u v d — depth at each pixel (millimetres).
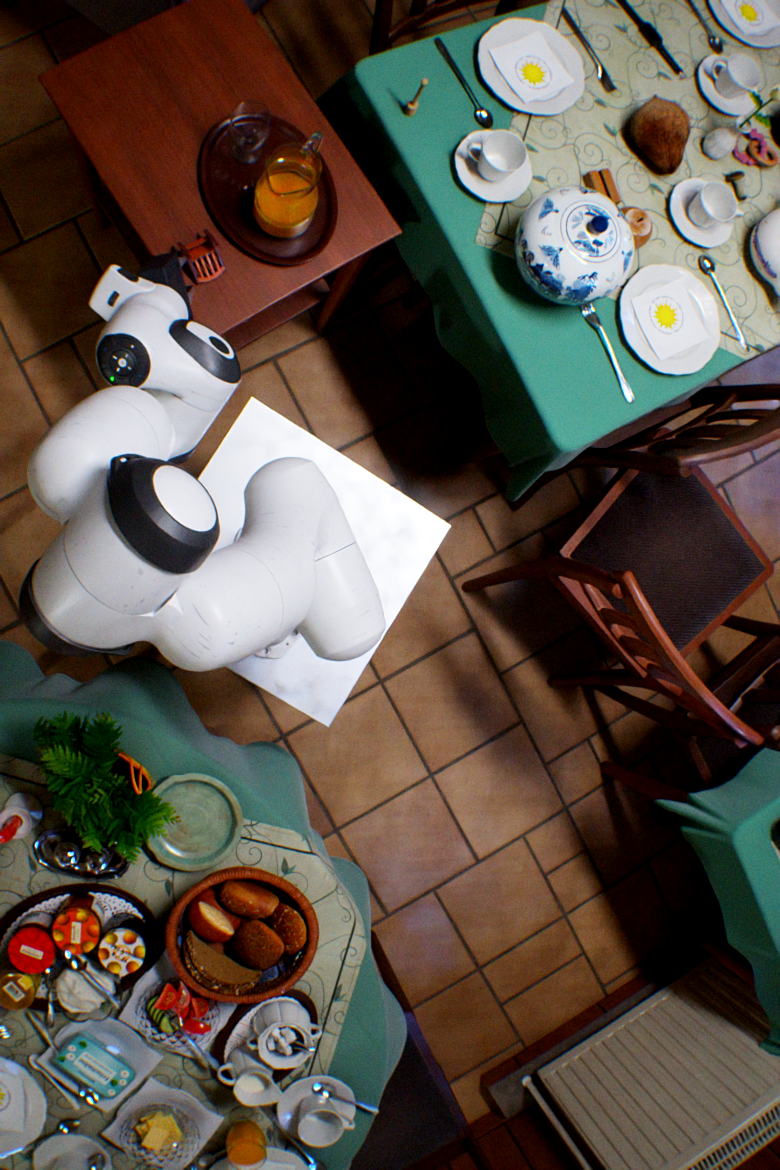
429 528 1425
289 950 1343
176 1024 1328
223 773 1390
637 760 2363
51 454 748
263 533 923
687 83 1535
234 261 1417
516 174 1454
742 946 1745
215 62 1396
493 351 1525
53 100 1342
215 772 1387
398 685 2215
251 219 1417
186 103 1389
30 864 1326
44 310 2007
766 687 1913
